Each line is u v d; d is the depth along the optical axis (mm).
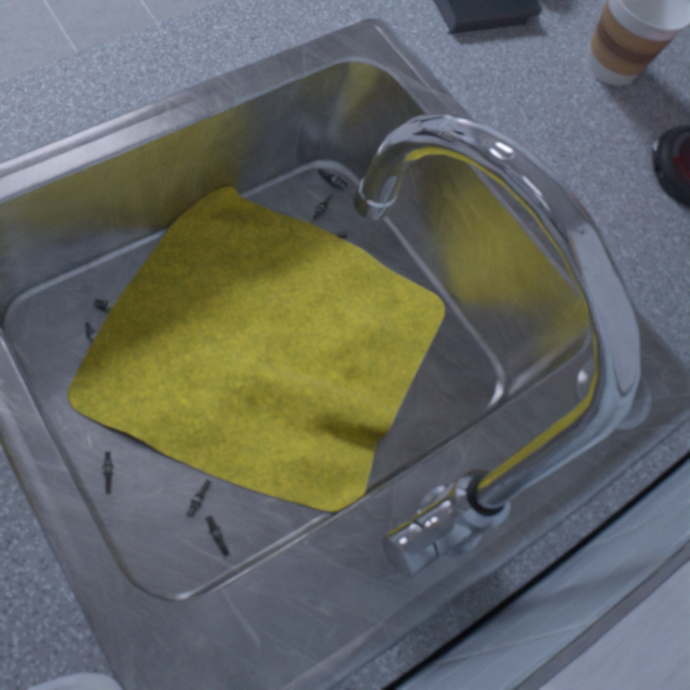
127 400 863
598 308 416
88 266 956
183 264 966
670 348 763
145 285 947
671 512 529
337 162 1066
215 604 605
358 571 627
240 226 995
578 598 473
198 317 928
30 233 864
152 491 812
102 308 928
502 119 917
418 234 986
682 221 853
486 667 457
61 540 624
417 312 952
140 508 801
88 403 860
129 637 586
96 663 575
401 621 604
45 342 898
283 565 627
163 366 891
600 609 407
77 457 826
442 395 895
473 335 940
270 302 935
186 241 985
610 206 858
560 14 1024
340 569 627
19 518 634
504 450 694
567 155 894
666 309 788
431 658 623
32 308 921
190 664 578
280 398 865
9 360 711
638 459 696
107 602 600
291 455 837
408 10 1005
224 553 777
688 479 608
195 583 762
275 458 838
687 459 717
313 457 833
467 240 913
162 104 888
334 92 982
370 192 572
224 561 776
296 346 915
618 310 413
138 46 937
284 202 1030
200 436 842
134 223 952
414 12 1004
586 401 448
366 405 854
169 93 902
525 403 721
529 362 867
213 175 970
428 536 531
